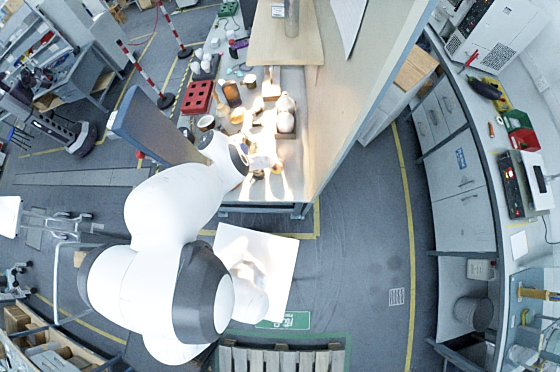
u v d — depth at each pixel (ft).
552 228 2.101
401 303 4.336
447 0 2.777
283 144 2.918
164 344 0.608
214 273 0.596
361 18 0.590
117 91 7.207
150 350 0.608
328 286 4.634
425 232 4.849
